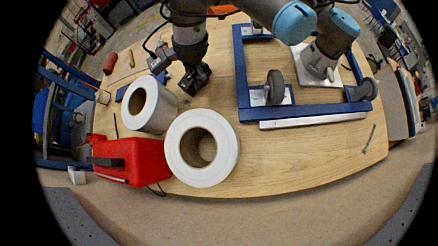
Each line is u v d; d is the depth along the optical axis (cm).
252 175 31.2
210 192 31.2
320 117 30.1
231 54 38.8
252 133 33.3
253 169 31.5
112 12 155.3
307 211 19.9
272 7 10.0
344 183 26.7
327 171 28.9
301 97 33.9
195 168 22.5
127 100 27.6
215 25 42.9
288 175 30.2
